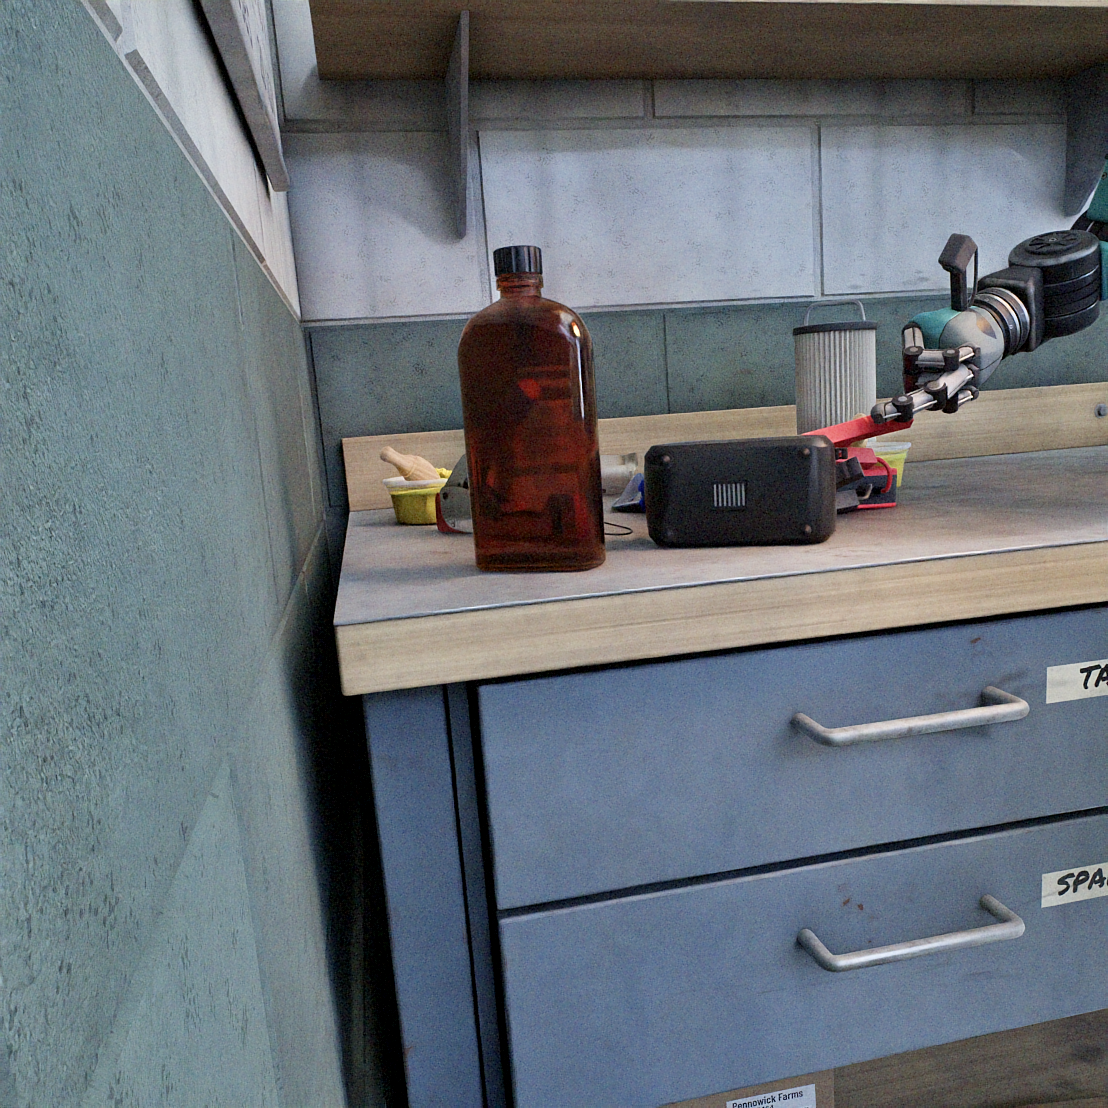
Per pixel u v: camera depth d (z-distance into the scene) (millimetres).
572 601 580
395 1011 1355
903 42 1140
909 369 785
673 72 1188
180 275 353
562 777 610
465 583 644
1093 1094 1121
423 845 617
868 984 686
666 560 679
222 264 475
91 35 258
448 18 979
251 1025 334
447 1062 646
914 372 790
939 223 1328
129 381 257
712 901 648
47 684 171
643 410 1284
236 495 438
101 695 202
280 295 902
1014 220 1350
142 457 262
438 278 1200
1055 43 1180
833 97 1267
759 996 668
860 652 640
